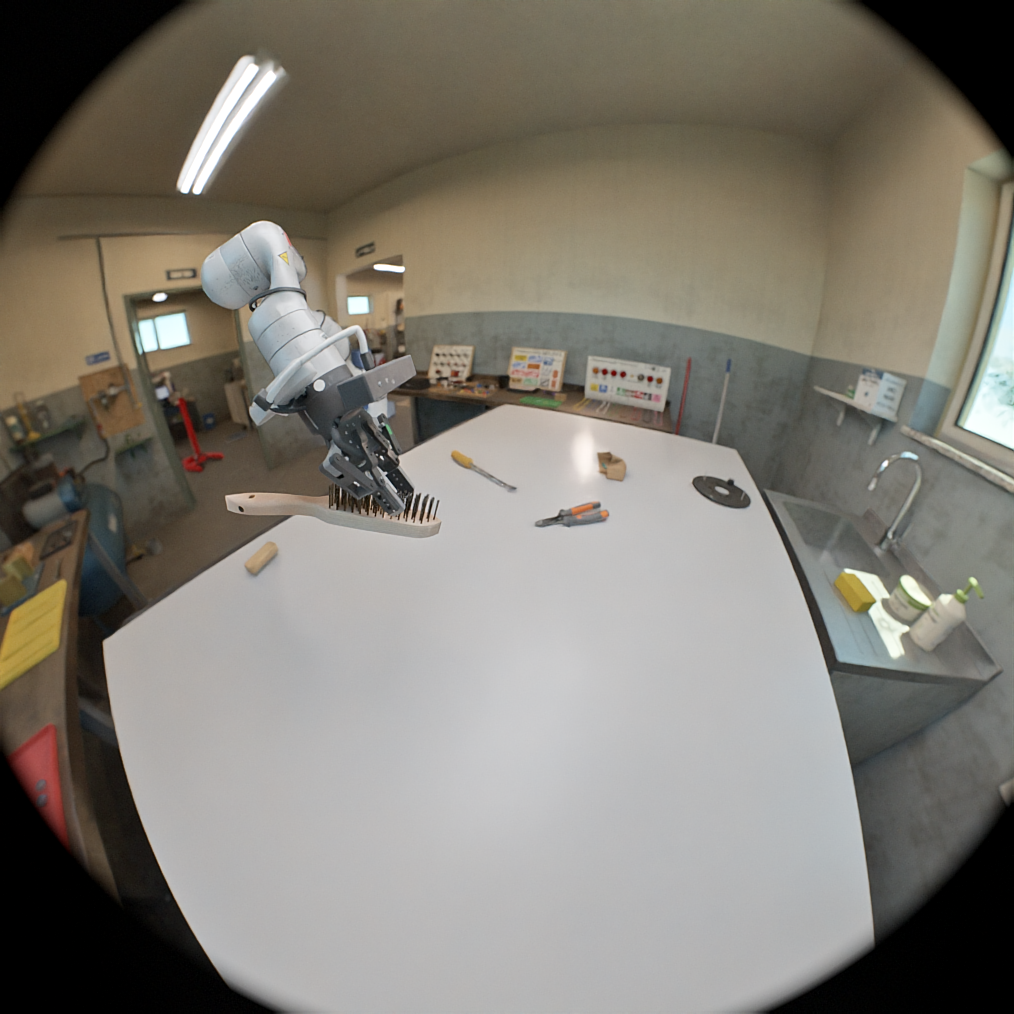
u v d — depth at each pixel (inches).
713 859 5.96
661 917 4.34
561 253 72.71
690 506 32.80
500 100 41.41
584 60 27.71
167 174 30.78
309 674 13.93
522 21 19.51
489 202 72.18
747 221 48.17
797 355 56.94
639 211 58.74
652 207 56.84
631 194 57.14
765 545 25.94
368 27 16.97
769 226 46.13
